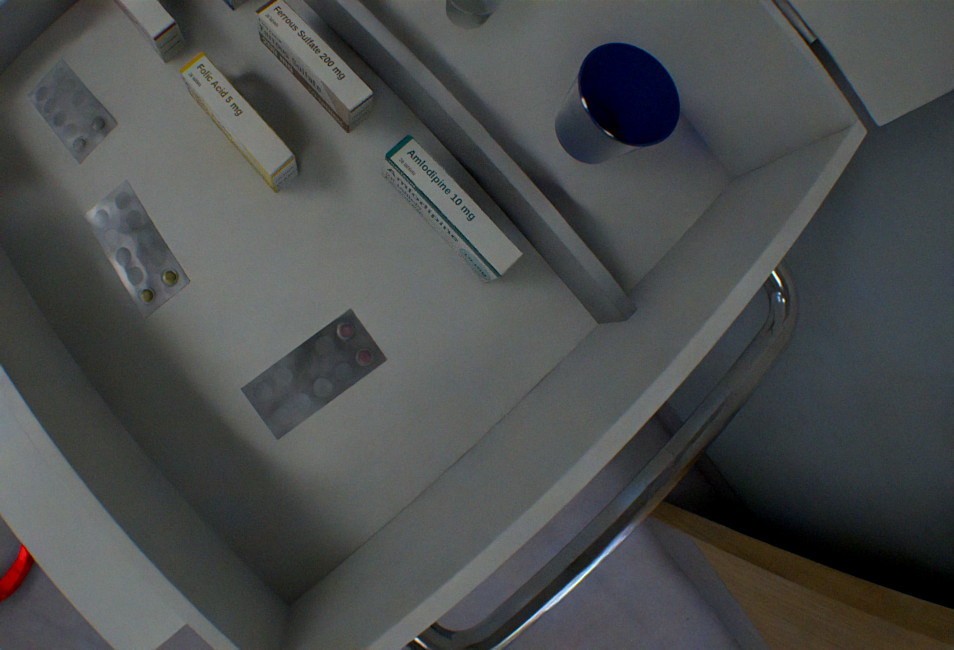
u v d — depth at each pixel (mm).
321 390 427
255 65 435
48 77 410
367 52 426
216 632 293
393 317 438
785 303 401
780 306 403
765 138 414
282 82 437
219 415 417
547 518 281
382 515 428
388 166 412
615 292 408
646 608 1342
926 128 340
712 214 450
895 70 276
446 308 443
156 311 415
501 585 1299
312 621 350
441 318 442
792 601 799
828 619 699
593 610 1323
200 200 424
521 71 463
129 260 413
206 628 292
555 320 453
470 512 331
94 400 388
